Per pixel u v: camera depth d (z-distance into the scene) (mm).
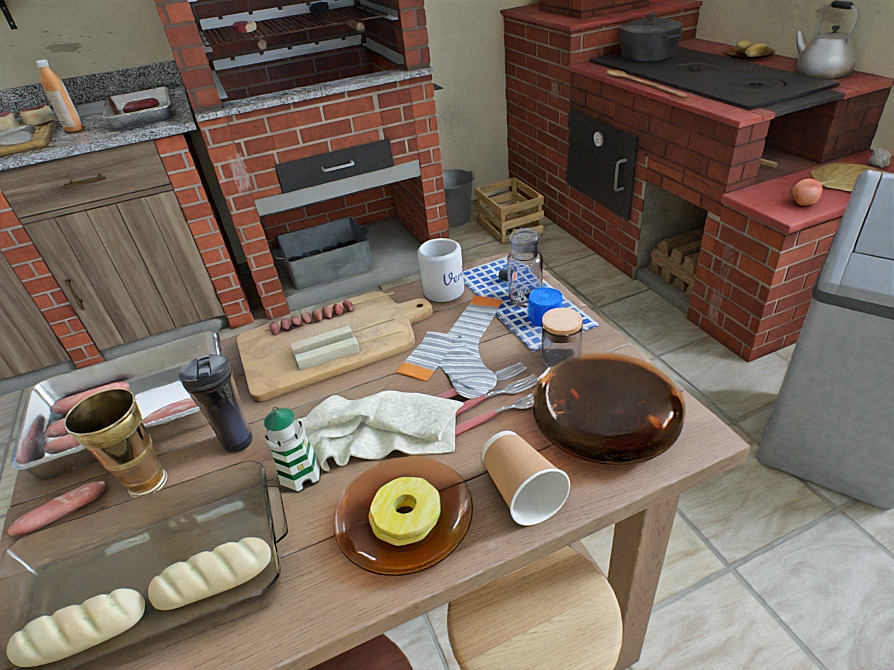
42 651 658
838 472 1581
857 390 1422
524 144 3085
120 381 1079
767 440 1663
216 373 819
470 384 972
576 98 2522
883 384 1377
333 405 957
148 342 2446
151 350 1078
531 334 1085
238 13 2337
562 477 765
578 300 1166
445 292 1185
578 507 783
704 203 2026
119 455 795
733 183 1921
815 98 1872
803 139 2073
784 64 2202
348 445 901
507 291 1209
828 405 1490
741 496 1651
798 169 2020
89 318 2266
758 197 1879
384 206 3061
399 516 756
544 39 2603
